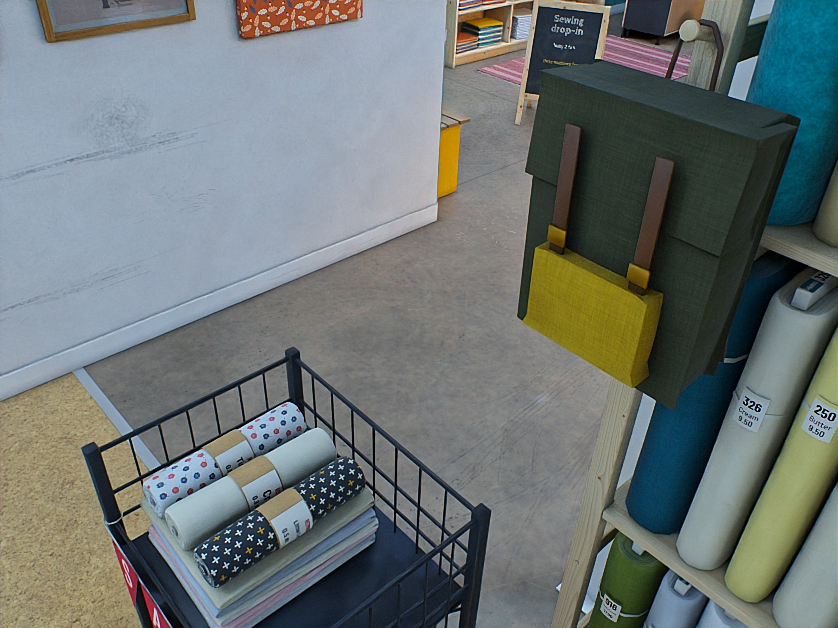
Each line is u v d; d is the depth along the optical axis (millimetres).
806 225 914
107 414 2608
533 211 992
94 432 2536
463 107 5356
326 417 2634
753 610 1167
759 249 1019
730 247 804
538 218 987
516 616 2013
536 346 3019
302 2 2730
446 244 3691
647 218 820
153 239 2791
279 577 933
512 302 3280
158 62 2494
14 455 2437
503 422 2642
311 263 3403
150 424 977
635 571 1349
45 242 2509
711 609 1272
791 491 1028
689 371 942
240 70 2719
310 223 3304
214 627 918
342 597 975
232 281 3148
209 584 878
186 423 2586
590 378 2861
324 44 2921
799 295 932
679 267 844
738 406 1036
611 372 947
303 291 3299
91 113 2418
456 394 2759
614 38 7079
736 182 752
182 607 956
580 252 941
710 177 768
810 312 925
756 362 992
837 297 955
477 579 935
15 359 2628
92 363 2840
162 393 2711
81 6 2239
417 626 893
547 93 894
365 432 2578
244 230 3068
